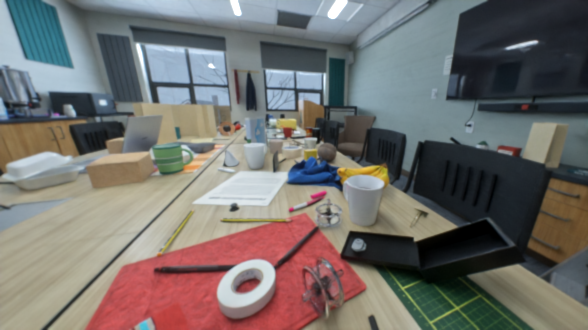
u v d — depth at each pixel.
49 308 0.249
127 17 3.185
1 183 0.624
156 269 0.299
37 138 1.874
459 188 0.752
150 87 3.572
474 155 0.699
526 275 0.311
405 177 2.836
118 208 0.493
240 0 2.674
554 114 1.345
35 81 2.318
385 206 0.524
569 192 1.081
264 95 4.147
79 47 2.904
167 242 0.358
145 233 0.398
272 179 0.706
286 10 2.929
